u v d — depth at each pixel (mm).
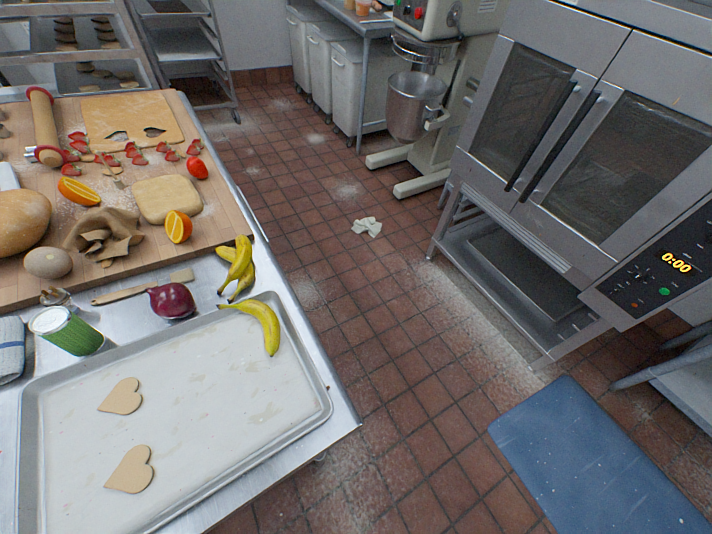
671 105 806
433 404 1492
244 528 1174
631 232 968
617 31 844
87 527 475
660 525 1290
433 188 2578
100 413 564
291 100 3289
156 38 2579
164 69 2945
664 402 1619
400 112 2022
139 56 1194
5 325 618
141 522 482
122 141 1021
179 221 751
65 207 825
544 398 1549
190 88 3133
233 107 2795
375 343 1657
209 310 706
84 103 1115
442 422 1448
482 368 1629
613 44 858
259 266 795
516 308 1643
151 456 531
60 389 583
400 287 1907
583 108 905
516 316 1612
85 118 1061
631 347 1796
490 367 1637
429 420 1447
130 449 528
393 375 1559
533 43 1017
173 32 2689
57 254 665
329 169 2614
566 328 1595
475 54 1946
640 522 1289
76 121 1061
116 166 940
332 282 1884
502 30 1084
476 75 2070
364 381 1527
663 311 1808
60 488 500
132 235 763
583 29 901
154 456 531
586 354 1741
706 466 1457
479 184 1376
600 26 869
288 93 3376
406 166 2745
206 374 615
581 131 984
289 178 2486
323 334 1662
